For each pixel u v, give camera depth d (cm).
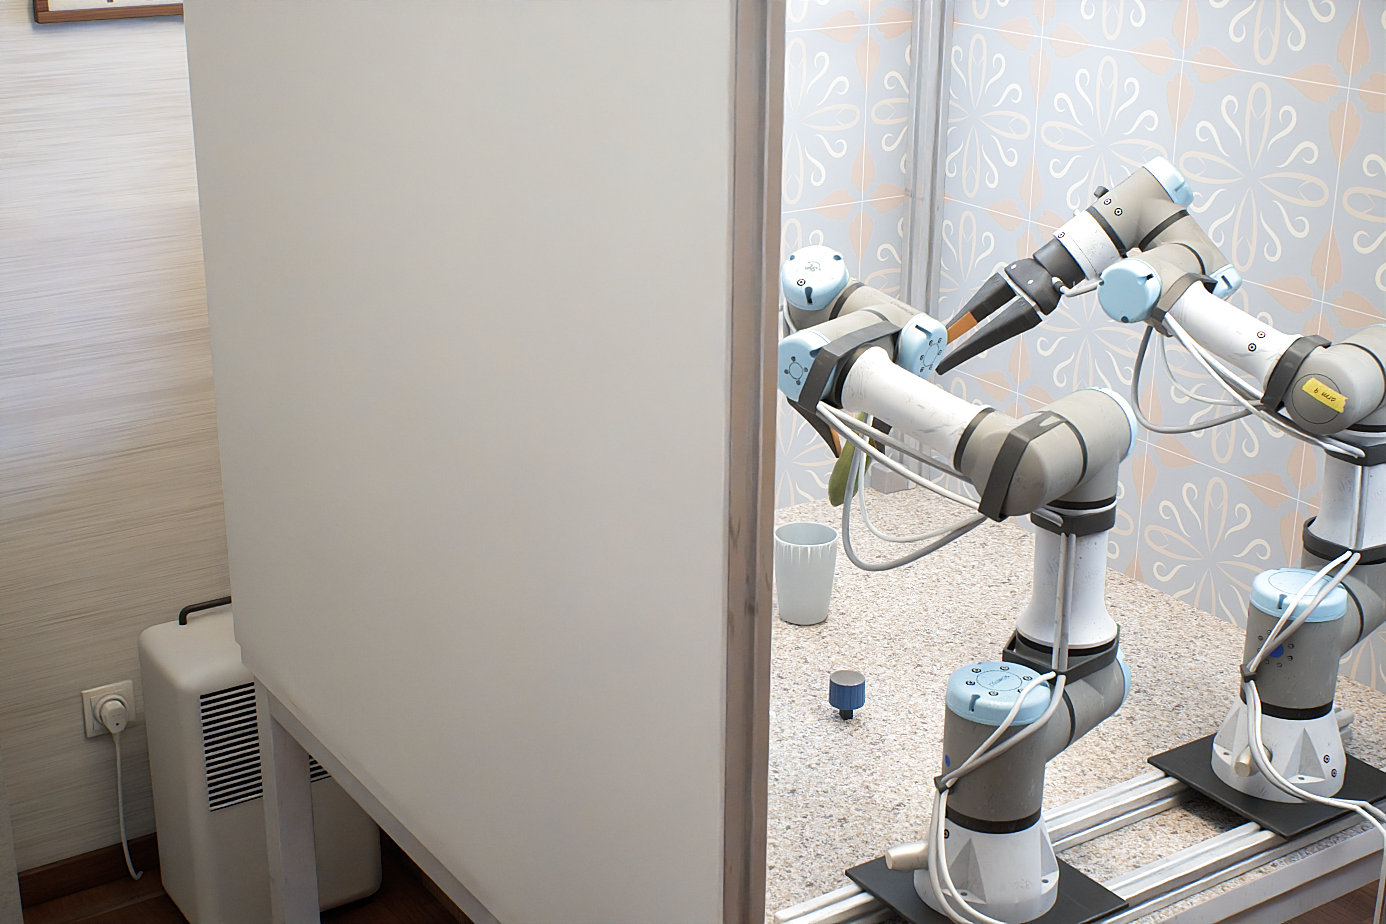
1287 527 225.8
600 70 135.3
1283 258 219.0
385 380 177.3
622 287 138.3
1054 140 246.3
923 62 258.7
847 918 172.6
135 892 306.5
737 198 125.6
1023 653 174.3
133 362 287.6
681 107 127.5
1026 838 167.7
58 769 299.8
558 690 159.0
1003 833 167.0
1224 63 221.0
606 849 157.0
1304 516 223.4
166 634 286.4
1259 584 187.0
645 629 144.7
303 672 211.1
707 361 130.6
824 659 225.9
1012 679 167.1
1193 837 188.9
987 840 167.1
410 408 173.7
